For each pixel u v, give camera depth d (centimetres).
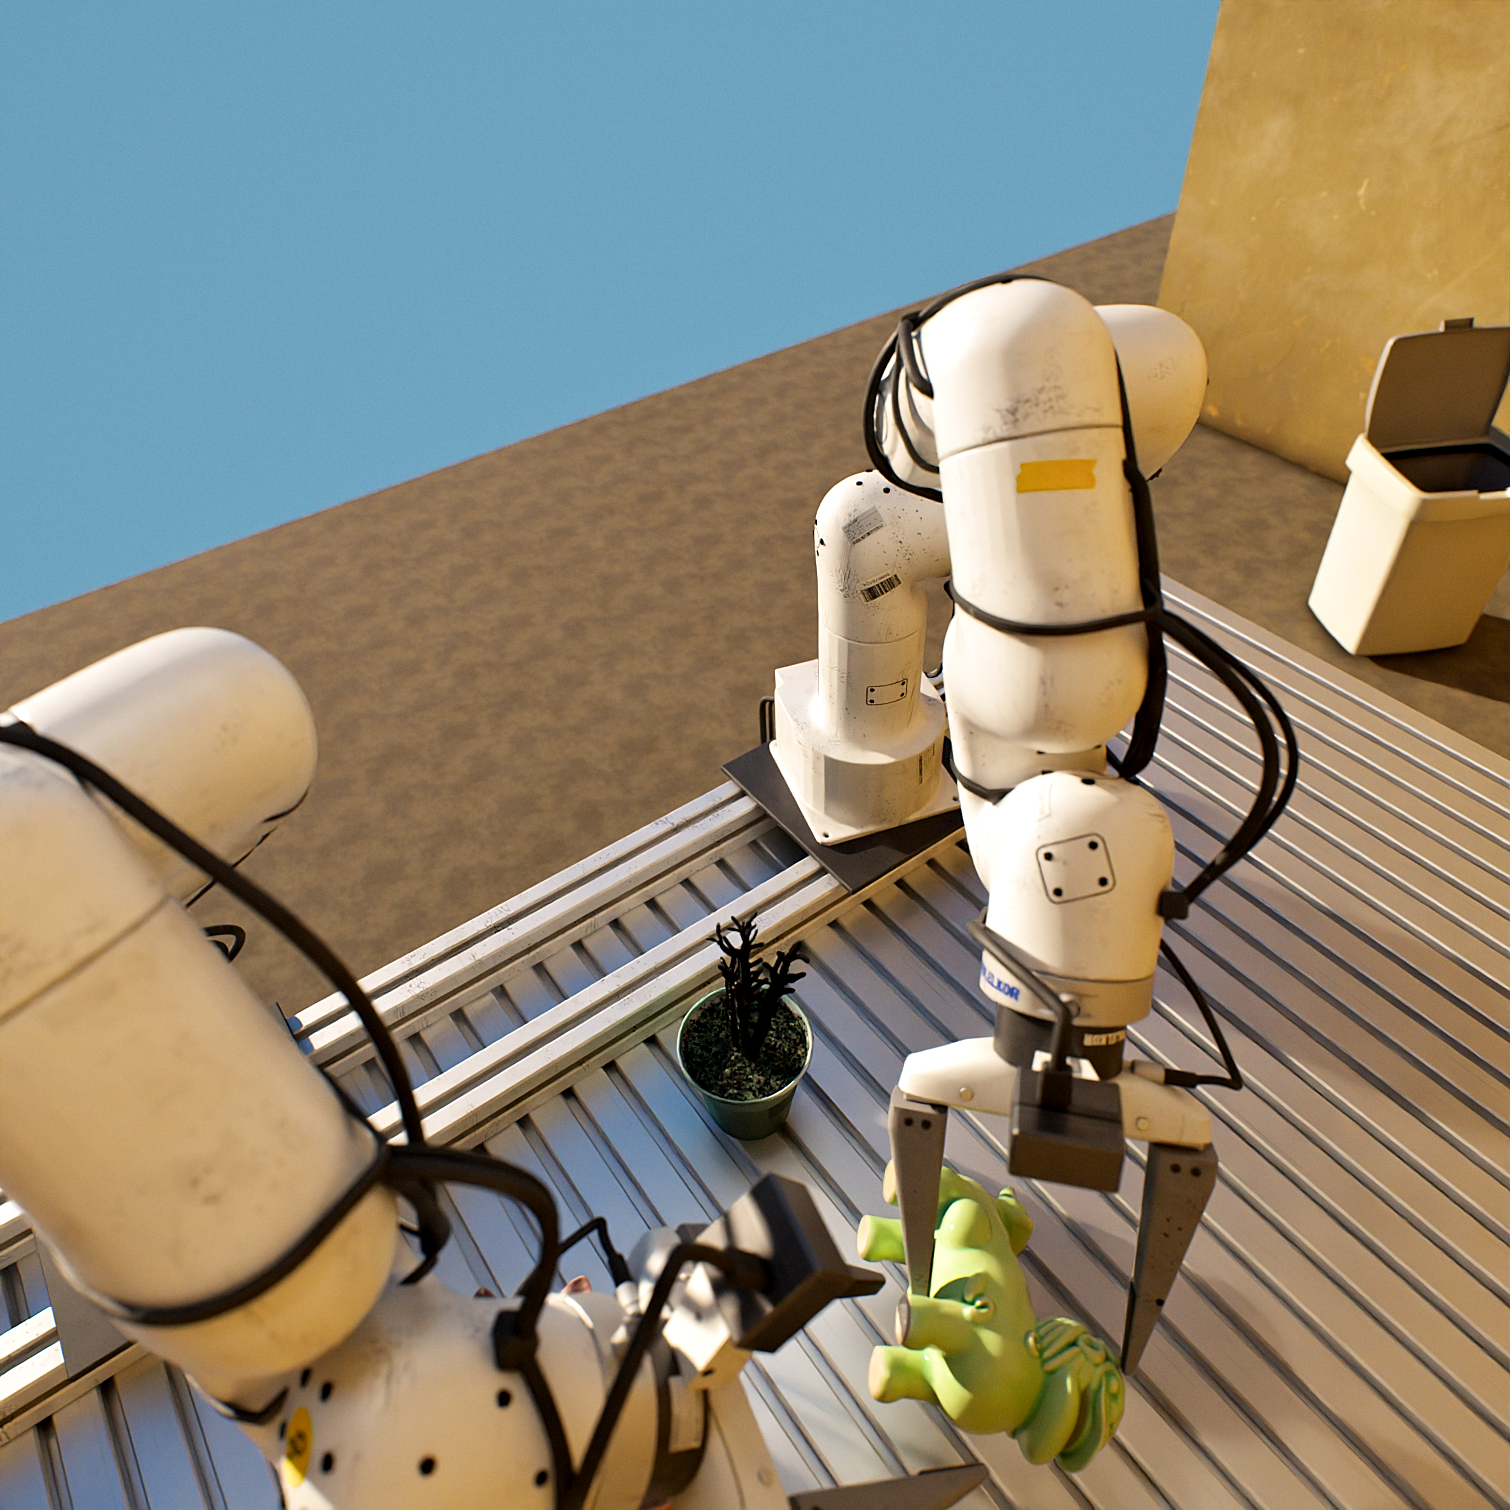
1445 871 89.1
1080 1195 71.1
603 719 218.6
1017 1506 59.1
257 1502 60.6
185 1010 29.9
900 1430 61.8
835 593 76.6
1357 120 231.4
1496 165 214.8
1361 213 238.7
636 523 271.6
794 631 236.9
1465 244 225.1
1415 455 210.6
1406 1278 67.4
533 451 300.8
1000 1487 60.0
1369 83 226.6
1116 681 45.7
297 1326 30.1
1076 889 47.0
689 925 88.3
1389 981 81.7
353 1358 33.6
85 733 36.6
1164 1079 50.5
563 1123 76.2
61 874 28.4
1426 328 238.1
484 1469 32.9
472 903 185.8
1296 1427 61.1
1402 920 86.0
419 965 81.7
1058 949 47.6
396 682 230.0
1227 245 266.6
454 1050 80.8
